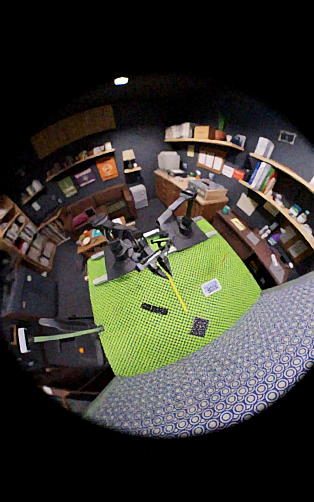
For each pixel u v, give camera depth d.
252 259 0.968
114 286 0.741
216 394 0.124
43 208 1.254
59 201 1.408
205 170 1.371
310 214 0.336
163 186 2.018
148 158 1.725
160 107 0.753
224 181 1.174
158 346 0.516
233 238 1.083
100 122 0.669
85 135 0.740
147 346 0.514
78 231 1.648
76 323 0.508
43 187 0.924
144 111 0.770
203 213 1.329
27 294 0.611
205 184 1.139
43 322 0.318
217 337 0.525
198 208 1.318
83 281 1.454
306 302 0.176
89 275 0.784
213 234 0.979
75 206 1.570
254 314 0.483
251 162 0.659
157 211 2.394
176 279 0.774
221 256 0.875
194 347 0.503
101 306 0.649
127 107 0.612
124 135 1.093
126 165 1.673
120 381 0.323
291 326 0.169
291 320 0.192
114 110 0.585
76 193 1.566
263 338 0.247
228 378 0.170
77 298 1.283
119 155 1.415
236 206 1.211
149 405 0.137
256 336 0.293
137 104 0.608
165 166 1.690
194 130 0.856
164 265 0.377
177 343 0.526
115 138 1.075
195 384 0.210
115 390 0.232
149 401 0.160
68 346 0.816
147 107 0.707
